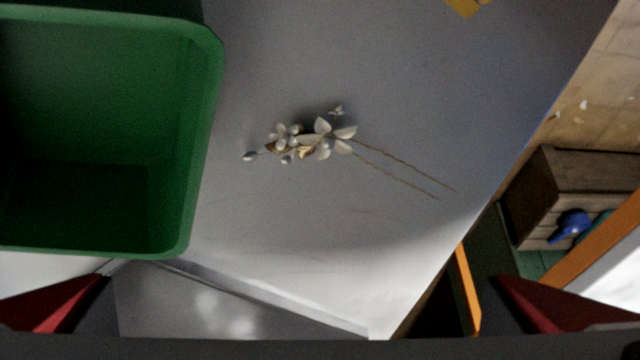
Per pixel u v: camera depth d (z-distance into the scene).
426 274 0.402
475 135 0.278
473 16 0.216
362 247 0.359
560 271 0.467
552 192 1.631
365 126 0.265
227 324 0.412
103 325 0.100
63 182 0.248
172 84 0.229
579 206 1.611
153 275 0.340
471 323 1.286
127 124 0.245
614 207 1.641
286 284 0.391
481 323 0.108
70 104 0.231
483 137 0.280
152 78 0.225
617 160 1.729
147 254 0.243
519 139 0.285
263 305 0.391
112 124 0.244
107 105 0.234
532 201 1.738
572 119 1.614
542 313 0.083
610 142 1.728
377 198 0.316
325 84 0.240
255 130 0.259
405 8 0.210
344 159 0.284
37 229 0.234
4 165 0.242
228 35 0.213
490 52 0.233
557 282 0.470
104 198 0.250
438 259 0.385
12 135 0.241
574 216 1.587
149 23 0.146
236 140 0.264
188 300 0.373
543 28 0.223
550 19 0.220
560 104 1.554
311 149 0.272
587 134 1.682
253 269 0.368
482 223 2.025
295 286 0.395
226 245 0.340
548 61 0.240
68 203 0.244
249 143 0.266
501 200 1.946
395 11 0.211
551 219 1.655
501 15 0.216
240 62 0.225
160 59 0.217
